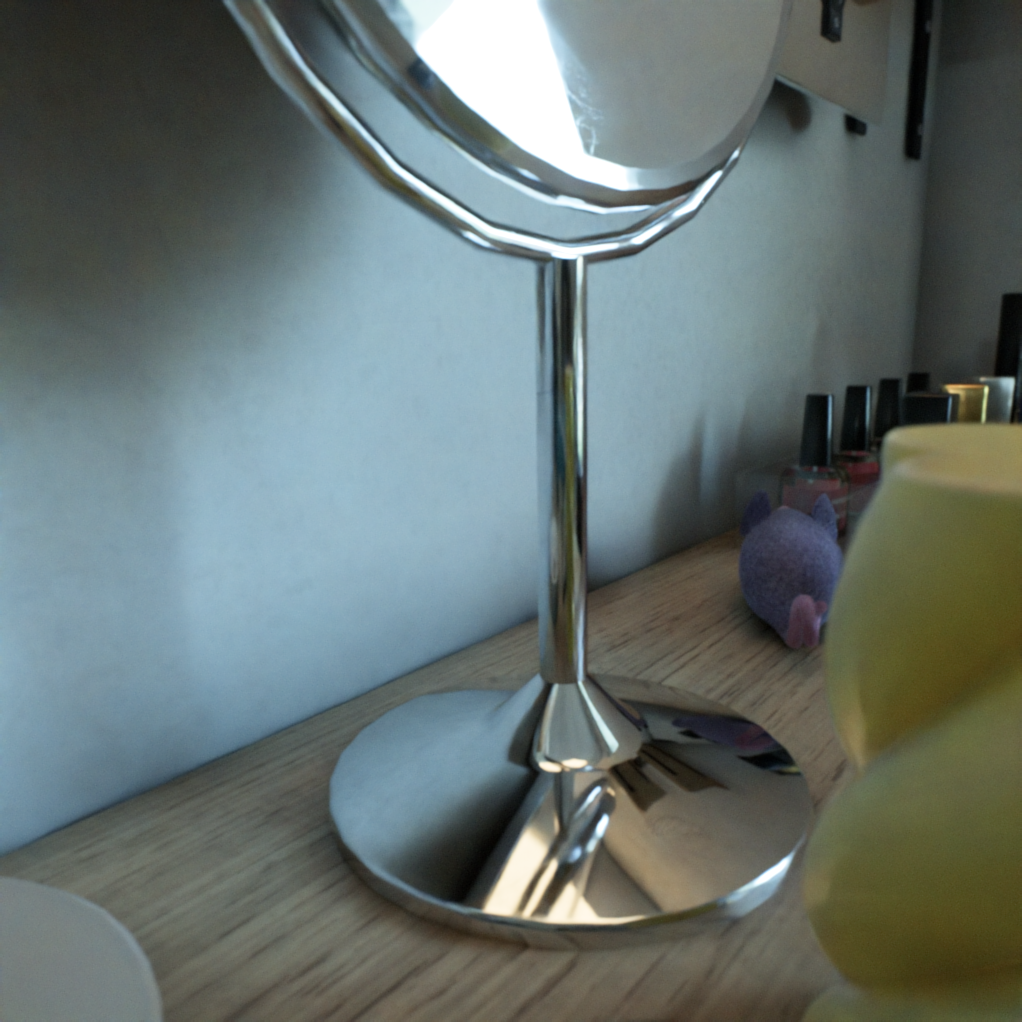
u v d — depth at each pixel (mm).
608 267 357
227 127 218
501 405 315
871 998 105
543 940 159
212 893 178
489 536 320
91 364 199
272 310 235
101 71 193
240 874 184
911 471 88
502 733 205
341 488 262
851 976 114
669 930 160
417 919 168
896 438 112
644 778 192
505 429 319
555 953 158
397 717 240
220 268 221
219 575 233
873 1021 101
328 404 254
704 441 445
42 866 188
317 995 150
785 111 468
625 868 169
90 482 203
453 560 306
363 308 259
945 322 697
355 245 254
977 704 85
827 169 524
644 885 166
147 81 201
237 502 234
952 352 698
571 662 204
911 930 92
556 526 196
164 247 209
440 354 287
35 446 192
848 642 100
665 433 412
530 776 192
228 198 221
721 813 185
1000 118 647
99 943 135
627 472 390
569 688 204
